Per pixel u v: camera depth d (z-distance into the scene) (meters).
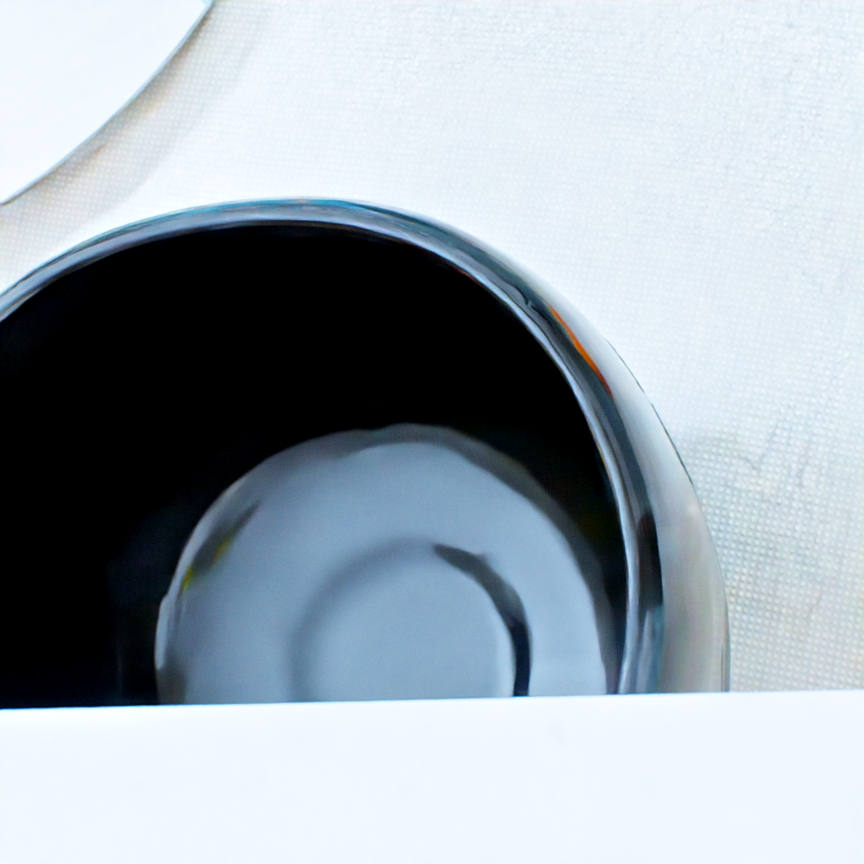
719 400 0.403
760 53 0.412
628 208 0.414
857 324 0.398
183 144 0.444
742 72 0.413
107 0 0.448
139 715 0.157
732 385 0.403
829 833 0.132
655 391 0.407
